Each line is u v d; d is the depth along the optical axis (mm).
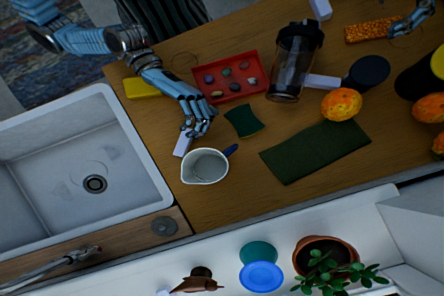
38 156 1003
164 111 708
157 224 731
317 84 638
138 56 563
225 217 728
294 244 568
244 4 1479
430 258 443
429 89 568
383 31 620
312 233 562
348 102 550
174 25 889
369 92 653
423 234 424
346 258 484
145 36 566
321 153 673
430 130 650
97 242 764
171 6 794
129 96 684
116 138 965
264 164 700
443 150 609
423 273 491
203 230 739
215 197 724
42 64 1629
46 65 1629
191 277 537
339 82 631
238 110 663
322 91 663
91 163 986
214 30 670
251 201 716
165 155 723
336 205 549
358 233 552
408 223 452
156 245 748
